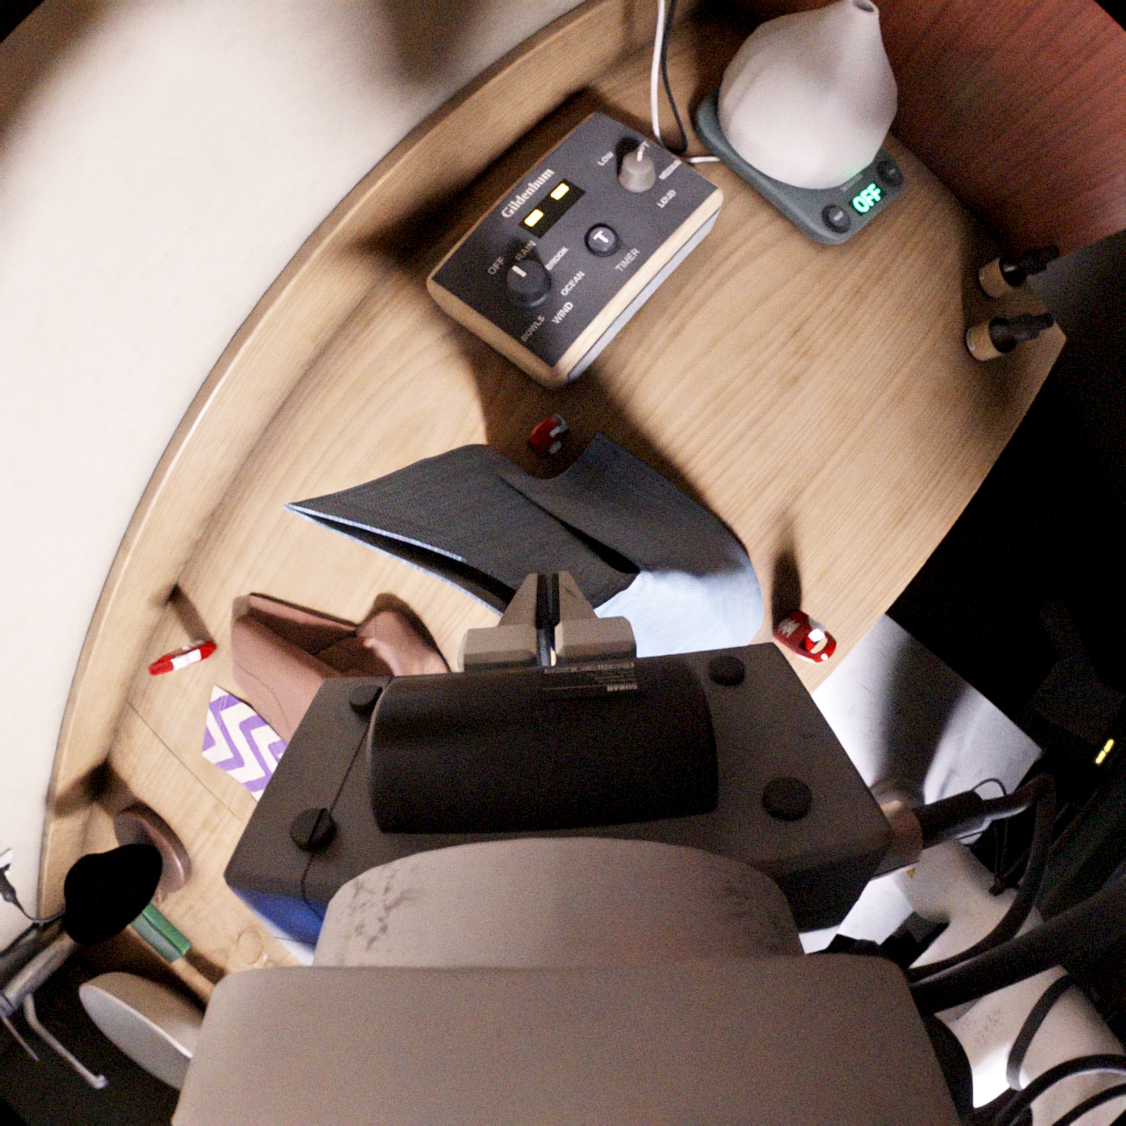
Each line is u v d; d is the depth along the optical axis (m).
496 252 0.304
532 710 0.059
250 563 0.408
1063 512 1.197
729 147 0.318
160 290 0.209
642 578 0.261
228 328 0.284
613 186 0.294
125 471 0.281
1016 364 0.352
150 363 0.241
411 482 0.252
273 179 0.217
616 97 0.333
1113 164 0.158
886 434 0.371
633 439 0.381
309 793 0.061
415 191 0.308
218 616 0.417
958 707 0.559
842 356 0.363
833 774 0.057
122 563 0.320
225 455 0.361
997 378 0.356
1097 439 1.022
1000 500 1.207
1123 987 0.896
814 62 0.206
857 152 0.266
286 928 0.052
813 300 0.357
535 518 0.264
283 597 0.411
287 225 0.257
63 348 0.172
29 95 0.061
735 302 0.361
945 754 0.569
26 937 0.415
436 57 0.220
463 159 0.316
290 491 0.397
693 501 0.382
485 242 0.303
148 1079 0.675
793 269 0.354
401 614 0.401
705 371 0.371
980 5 0.135
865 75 0.201
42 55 0.051
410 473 0.264
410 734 0.058
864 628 0.396
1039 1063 0.152
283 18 0.126
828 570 0.390
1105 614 1.237
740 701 0.073
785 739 0.064
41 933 0.443
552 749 0.056
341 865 0.051
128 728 0.446
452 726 0.058
